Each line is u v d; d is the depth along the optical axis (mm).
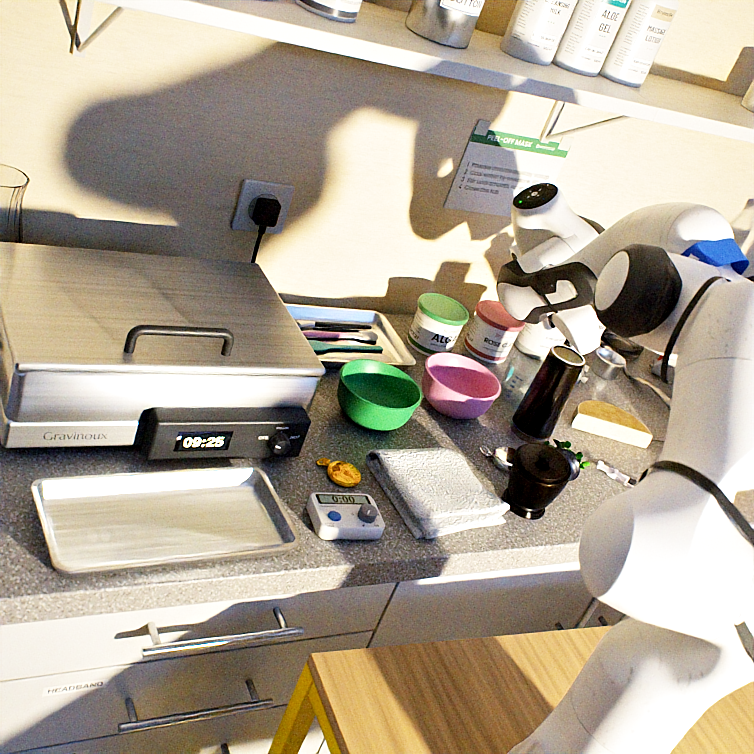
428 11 1273
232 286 1332
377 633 1333
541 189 1448
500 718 1094
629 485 1493
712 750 1161
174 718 1183
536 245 1469
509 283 1396
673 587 804
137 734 1242
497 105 1568
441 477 1321
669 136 1769
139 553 1051
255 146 1432
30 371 1054
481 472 1399
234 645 1213
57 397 1085
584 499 1429
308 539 1160
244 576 1077
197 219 1466
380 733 1023
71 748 1202
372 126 1495
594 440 1584
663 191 1849
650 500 833
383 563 1171
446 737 1047
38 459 1122
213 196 1453
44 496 1067
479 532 1280
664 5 1425
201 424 1158
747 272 2111
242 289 1334
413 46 1227
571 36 1410
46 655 1079
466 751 1040
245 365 1179
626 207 1833
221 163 1426
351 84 1436
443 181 1616
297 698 1105
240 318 1268
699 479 840
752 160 1900
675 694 872
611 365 1762
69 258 1252
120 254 1304
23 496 1066
